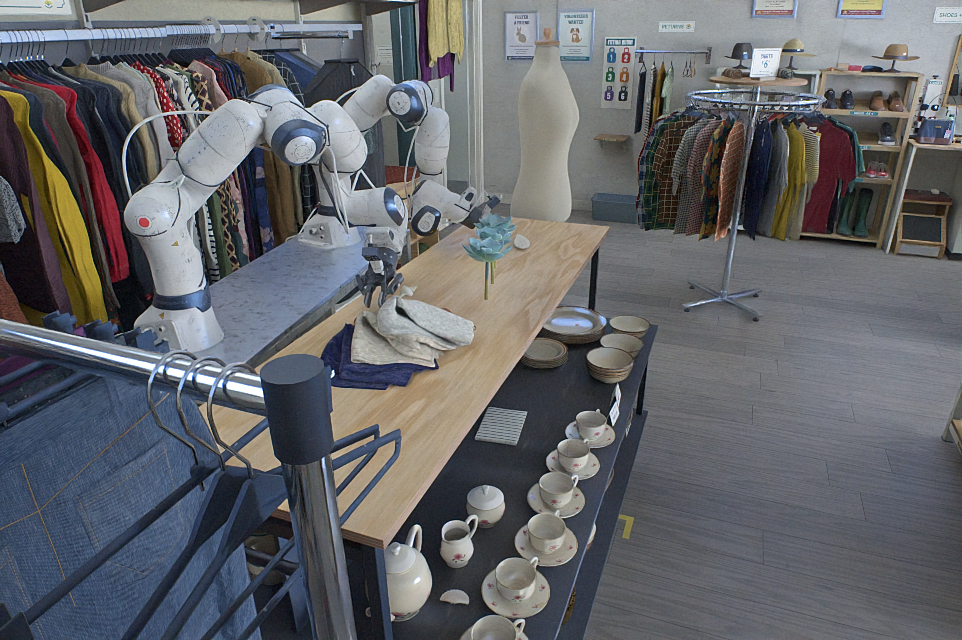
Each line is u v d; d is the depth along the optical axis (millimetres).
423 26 3829
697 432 2908
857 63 5103
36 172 1739
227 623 853
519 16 5922
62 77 1861
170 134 2172
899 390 3214
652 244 5415
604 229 2390
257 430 509
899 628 1935
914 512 2403
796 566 2174
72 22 2380
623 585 2114
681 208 3693
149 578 704
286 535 1069
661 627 1961
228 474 447
